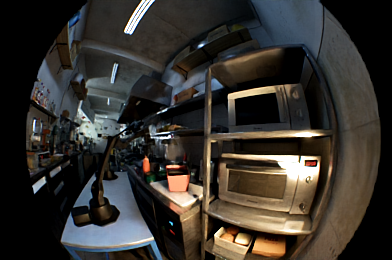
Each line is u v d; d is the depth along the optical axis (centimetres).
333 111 13.0
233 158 49.1
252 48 38.9
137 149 285.8
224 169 49.1
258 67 42.8
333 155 13.1
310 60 16.0
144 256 42.6
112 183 62.7
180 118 150.6
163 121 181.9
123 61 137.3
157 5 49.4
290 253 16.5
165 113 149.4
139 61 157.1
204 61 125.5
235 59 40.5
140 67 175.1
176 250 38.8
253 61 39.2
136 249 47.5
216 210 43.0
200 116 125.6
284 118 38.0
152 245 23.6
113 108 447.2
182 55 122.5
